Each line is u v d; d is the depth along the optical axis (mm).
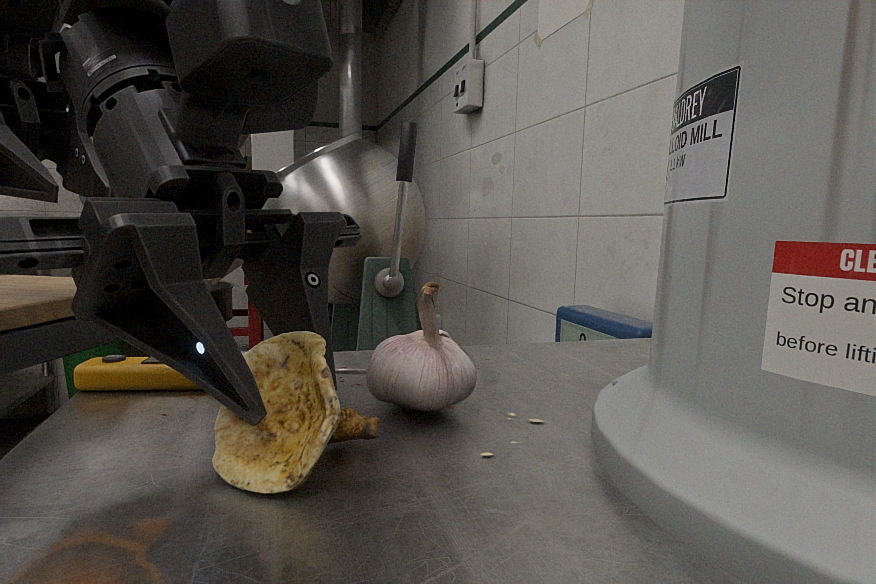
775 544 145
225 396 207
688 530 168
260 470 196
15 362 377
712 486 167
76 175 344
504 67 1330
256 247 253
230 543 164
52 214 2555
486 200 1455
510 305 1319
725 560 156
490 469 218
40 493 191
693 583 150
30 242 185
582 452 236
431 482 206
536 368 376
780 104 162
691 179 202
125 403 285
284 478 192
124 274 204
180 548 161
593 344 458
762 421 169
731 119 180
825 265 151
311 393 210
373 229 1136
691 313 198
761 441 169
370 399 301
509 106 1306
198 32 185
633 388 246
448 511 185
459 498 194
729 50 182
